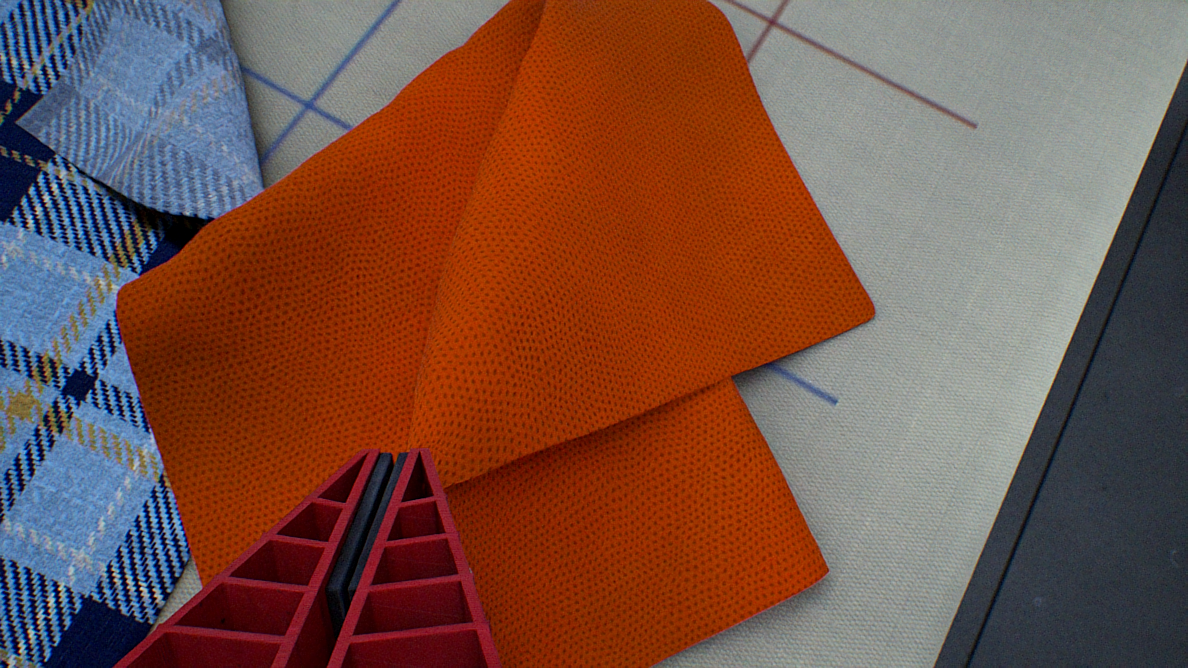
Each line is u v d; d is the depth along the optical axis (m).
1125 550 1.131
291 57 0.268
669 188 0.242
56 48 0.260
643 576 0.211
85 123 0.252
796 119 0.273
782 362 0.246
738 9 0.285
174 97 0.240
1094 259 0.266
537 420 0.173
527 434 0.170
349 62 0.269
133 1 0.248
